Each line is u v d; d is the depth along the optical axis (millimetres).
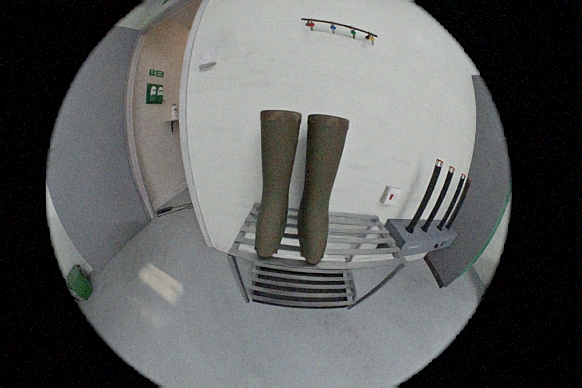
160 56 604
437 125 315
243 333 392
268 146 347
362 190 547
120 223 611
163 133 1150
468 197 308
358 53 289
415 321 245
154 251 712
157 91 838
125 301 255
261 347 330
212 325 396
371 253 351
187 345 238
